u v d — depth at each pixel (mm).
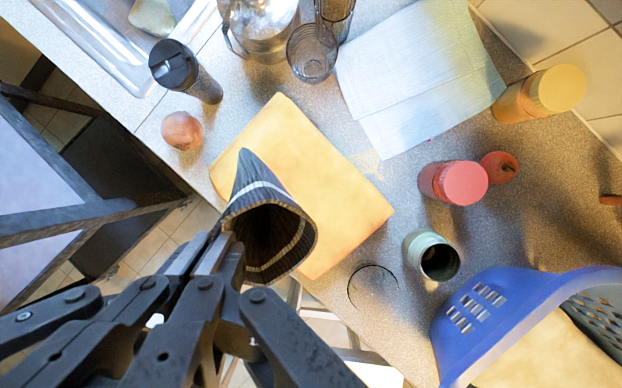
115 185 1302
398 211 548
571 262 546
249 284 138
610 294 399
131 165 1287
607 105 459
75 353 57
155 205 1083
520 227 542
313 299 1536
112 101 545
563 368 505
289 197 145
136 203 982
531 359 501
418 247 475
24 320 72
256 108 535
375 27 491
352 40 494
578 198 531
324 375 59
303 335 69
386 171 539
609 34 376
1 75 1217
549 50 457
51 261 841
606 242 539
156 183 1292
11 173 821
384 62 508
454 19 492
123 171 1292
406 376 590
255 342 79
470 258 554
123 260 1554
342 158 488
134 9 660
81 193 812
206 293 83
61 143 1486
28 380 52
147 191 1299
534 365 510
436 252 538
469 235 548
